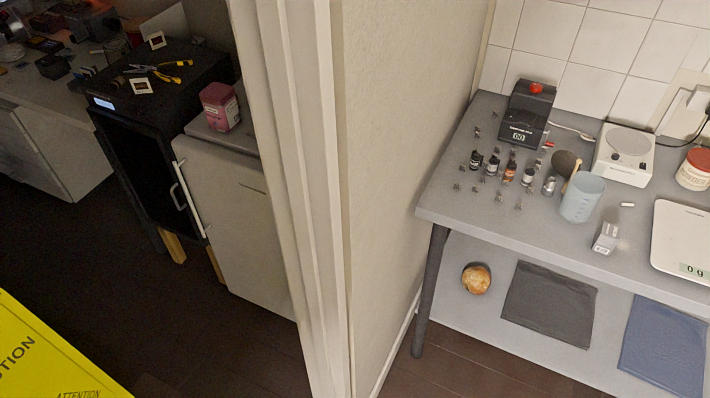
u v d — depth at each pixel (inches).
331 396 47.86
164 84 54.71
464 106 57.49
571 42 49.07
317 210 27.00
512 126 48.95
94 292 77.42
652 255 39.59
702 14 42.38
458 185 45.51
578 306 61.46
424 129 41.48
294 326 72.95
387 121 30.79
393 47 27.28
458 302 62.29
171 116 53.69
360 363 49.12
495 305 61.94
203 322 73.54
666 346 57.62
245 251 62.38
